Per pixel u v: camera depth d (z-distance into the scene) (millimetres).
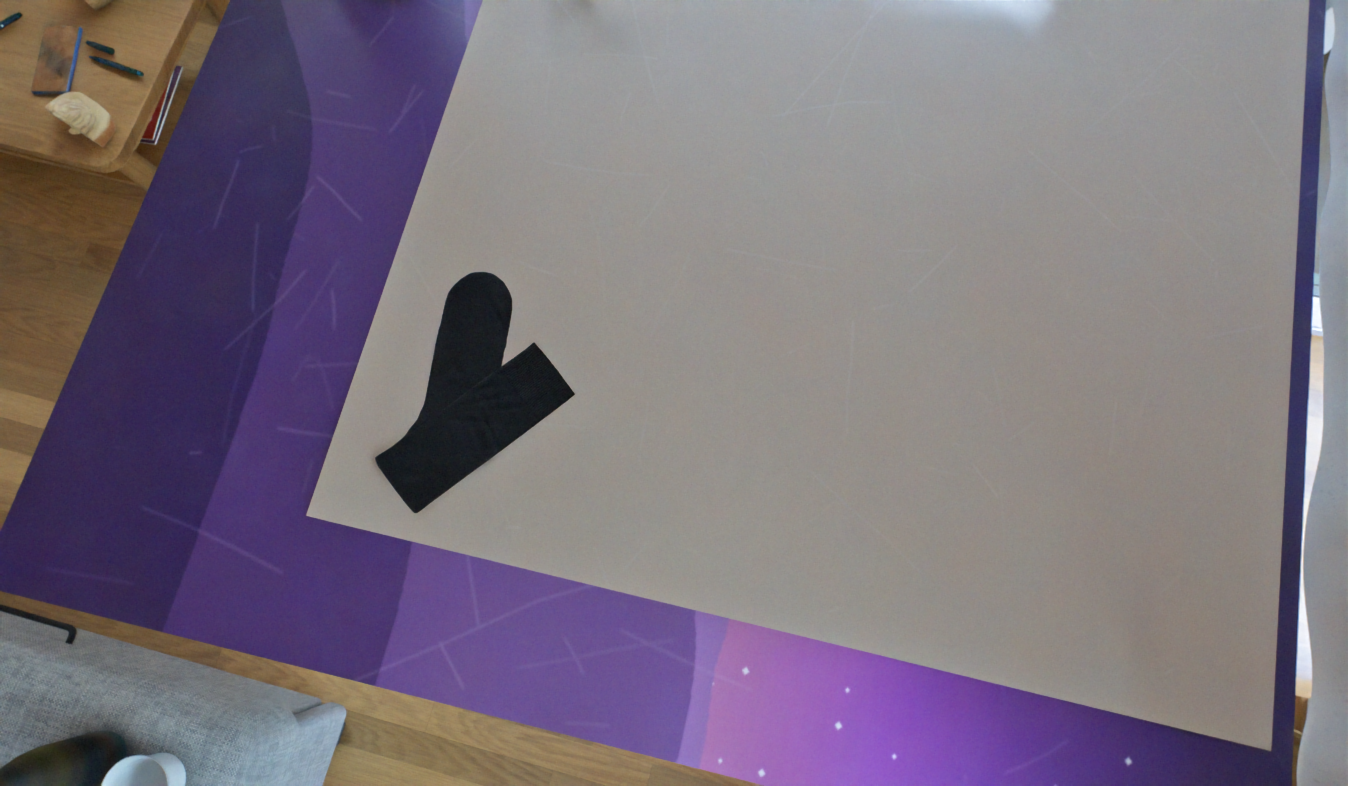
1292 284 779
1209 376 757
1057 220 796
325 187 809
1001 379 757
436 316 774
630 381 758
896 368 760
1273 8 854
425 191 806
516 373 757
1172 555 717
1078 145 816
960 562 716
